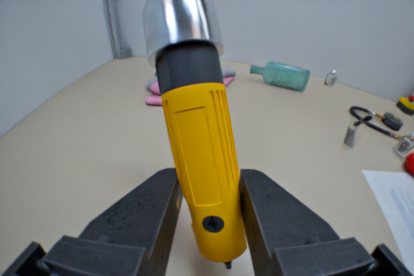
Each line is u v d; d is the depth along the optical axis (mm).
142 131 299
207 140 87
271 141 305
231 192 96
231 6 502
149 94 403
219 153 90
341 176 255
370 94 609
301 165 267
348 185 241
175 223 94
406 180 253
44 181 199
